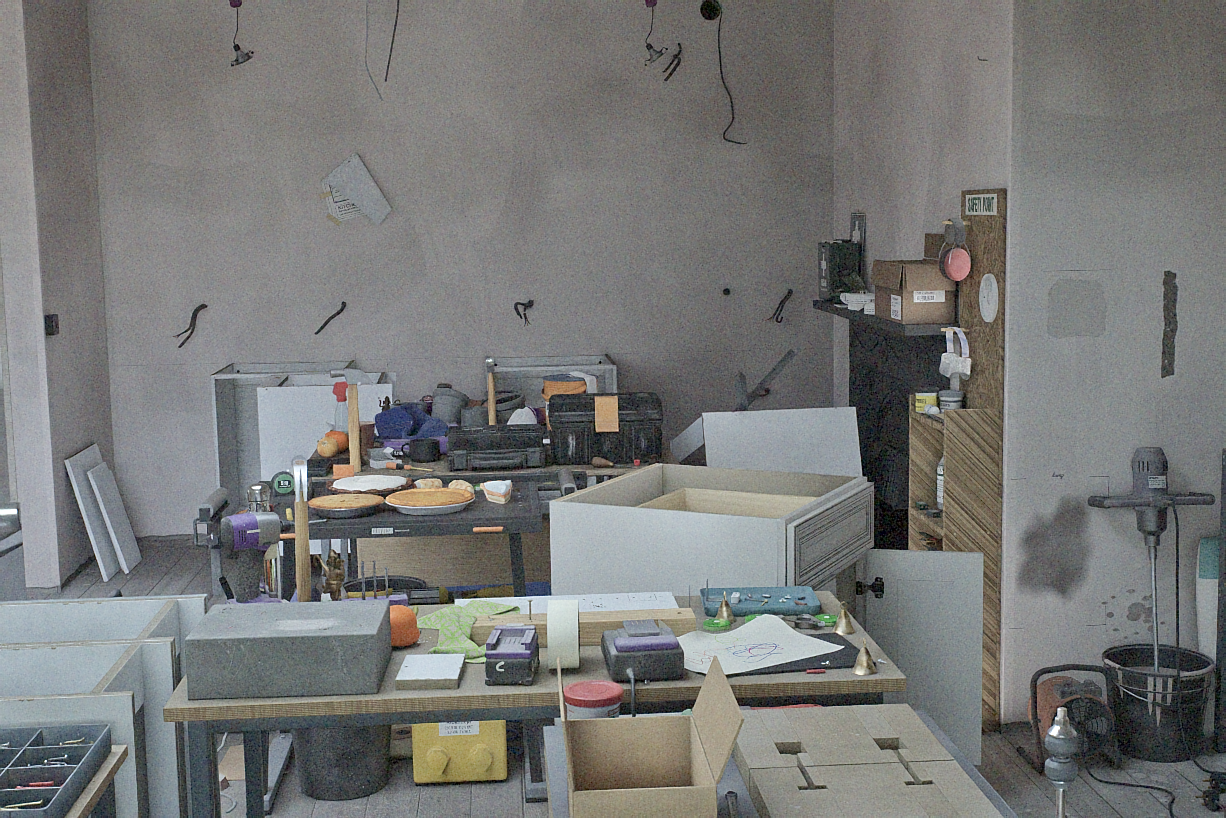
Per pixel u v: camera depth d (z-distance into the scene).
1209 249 4.498
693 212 7.647
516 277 7.619
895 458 5.603
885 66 5.790
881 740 2.177
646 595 2.986
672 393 7.751
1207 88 4.439
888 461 5.690
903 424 5.583
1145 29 4.405
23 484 6.532
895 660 4.057
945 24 5.016
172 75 7.376
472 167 7.537
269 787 4.195
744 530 3.545
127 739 2.327
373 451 5.182
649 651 2.493
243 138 7.437
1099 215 4.461
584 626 2.706
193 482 7.621
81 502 6.737
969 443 4.540
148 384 7.546
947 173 5.036
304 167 7.476
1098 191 4.452
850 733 2.197
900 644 4.052
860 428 6.135
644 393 5.094
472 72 7.482
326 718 2.469
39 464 6.527
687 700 2.511
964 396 4.873
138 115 7.387
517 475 4.600
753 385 7.777
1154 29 4.407
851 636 2.742
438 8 7.432
